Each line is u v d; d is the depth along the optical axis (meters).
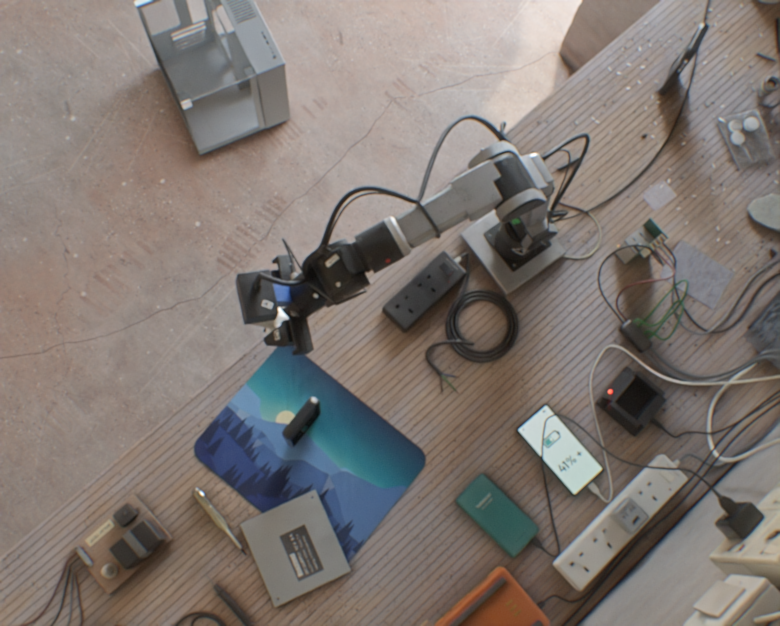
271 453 1.476
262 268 2.489
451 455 1.493
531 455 1.500
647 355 1.538
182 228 2.504
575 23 2.524
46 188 2.511
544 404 1.514
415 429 1.500
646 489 1.467
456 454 1.493
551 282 1.575
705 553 1.256
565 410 1.521
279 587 1.421
